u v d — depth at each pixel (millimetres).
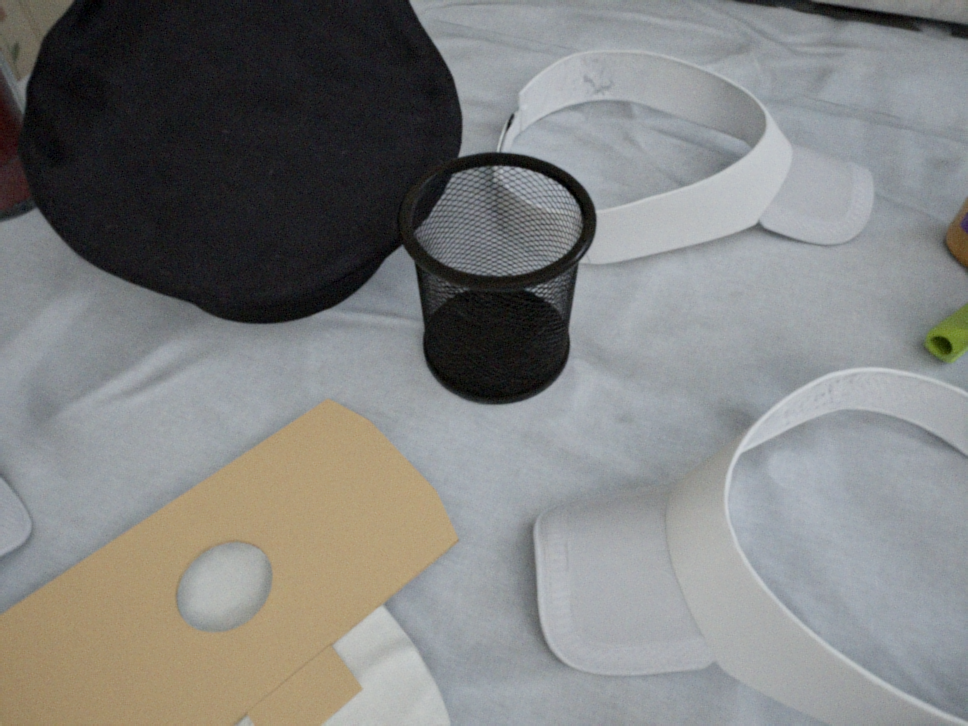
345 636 325
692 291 460
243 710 303
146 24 447
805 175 476
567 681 323
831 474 383
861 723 291
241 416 408
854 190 480
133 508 374
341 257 402
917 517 370
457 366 395
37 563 357
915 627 336
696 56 621
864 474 385
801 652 284
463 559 357
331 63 456
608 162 537
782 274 468
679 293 460
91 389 418
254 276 403
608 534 330
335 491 362
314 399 415
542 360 394
